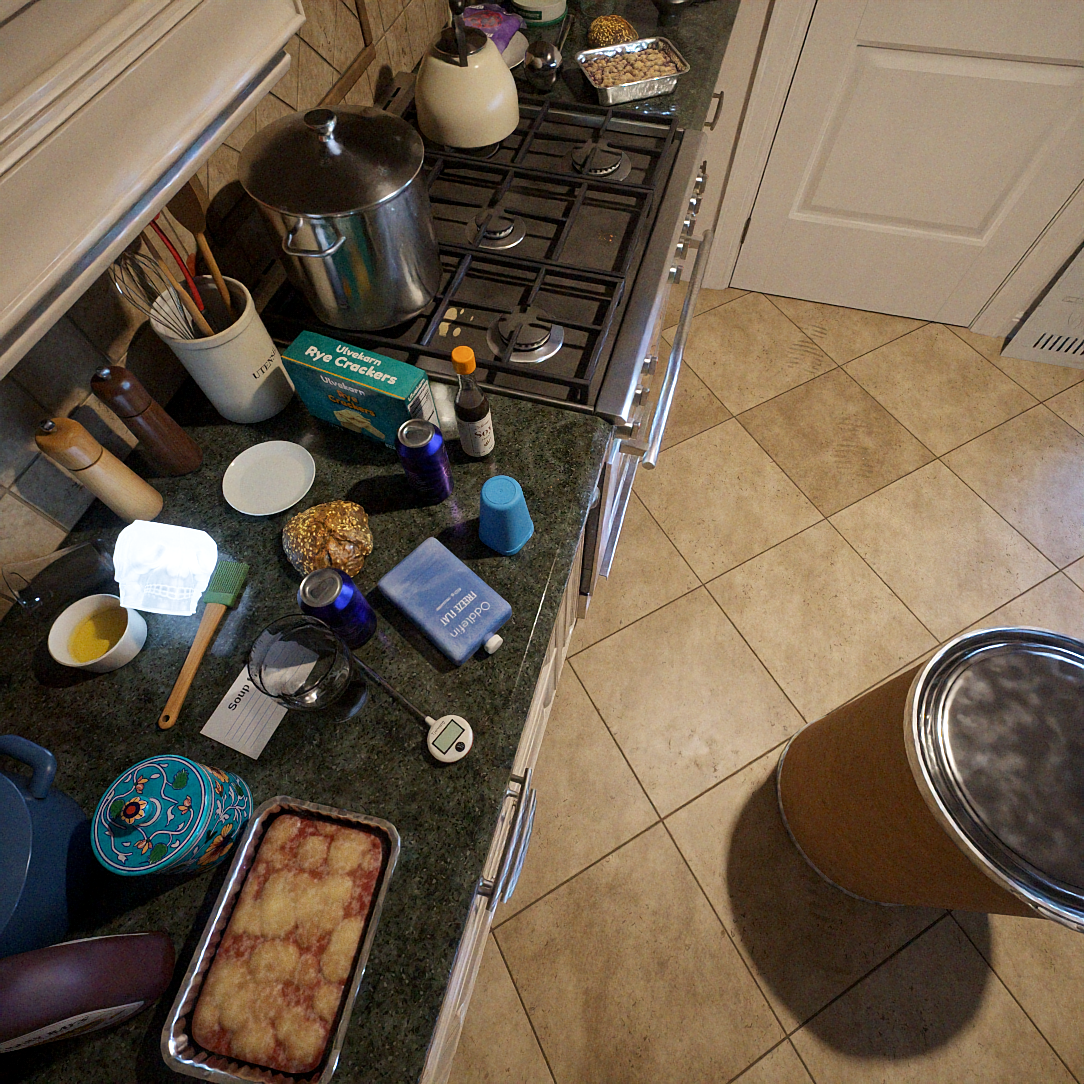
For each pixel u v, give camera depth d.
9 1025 0.448
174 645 0.746
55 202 0.377
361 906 0.591
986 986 1.328
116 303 0.805
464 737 0.676
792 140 1.879
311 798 0.663
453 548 0.806
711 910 1.392
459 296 1.046
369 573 0.790
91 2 0.378
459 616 0.726
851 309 2.300
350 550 0.778
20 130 0.351
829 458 1.980
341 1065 0.559
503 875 0.726
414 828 0.648
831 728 1.293
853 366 2.165
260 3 0.492
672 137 1.195
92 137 0.388
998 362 2.165
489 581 0.783
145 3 0.405
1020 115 1.692
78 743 0.694
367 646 0.743
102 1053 0.566
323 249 0.816
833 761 1.217
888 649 1.677
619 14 1.485
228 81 0.477
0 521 0.731
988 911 1.019
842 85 1.741
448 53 1.080
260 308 0.982
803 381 2.136
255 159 0.804
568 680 1.642
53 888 0.572
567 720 1.592
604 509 1.140
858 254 2.117
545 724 1.480
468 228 1.126
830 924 1.379
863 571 1.788
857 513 1.881
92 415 0.809
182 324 0.777
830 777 1.222
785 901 1.400
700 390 2.121
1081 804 0.891
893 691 1.077
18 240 0.363
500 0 1.523
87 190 0.394
